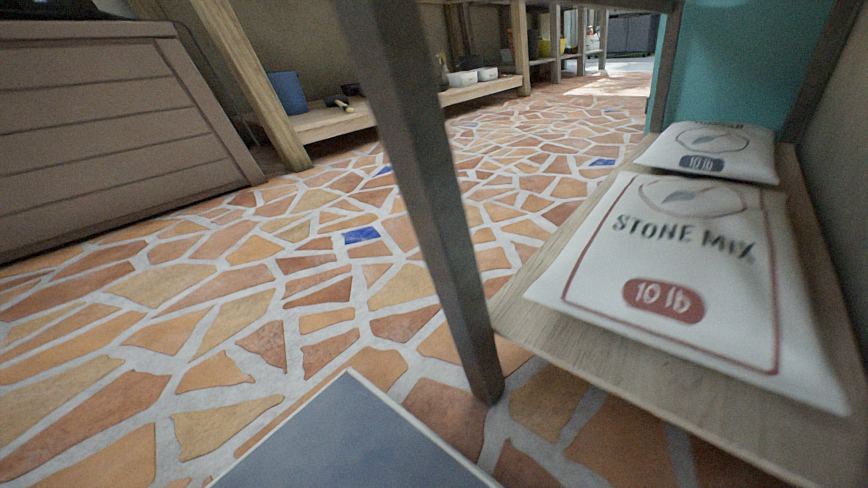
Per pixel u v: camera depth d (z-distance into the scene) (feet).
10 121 2.265
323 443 0.960
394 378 1.400
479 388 1.217
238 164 3.410
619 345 1.012
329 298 1.881
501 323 1.120
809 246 1.390
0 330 1.823
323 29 5.694
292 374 1.453
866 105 1.512
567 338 1.048
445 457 0.907
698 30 2.743
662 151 2.085
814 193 1.868
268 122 3.542
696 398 0.853
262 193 3.393
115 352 1.630
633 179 1.596
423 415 1.252
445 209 0.743
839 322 1.036
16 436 1.280
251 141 5.220
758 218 1.170
